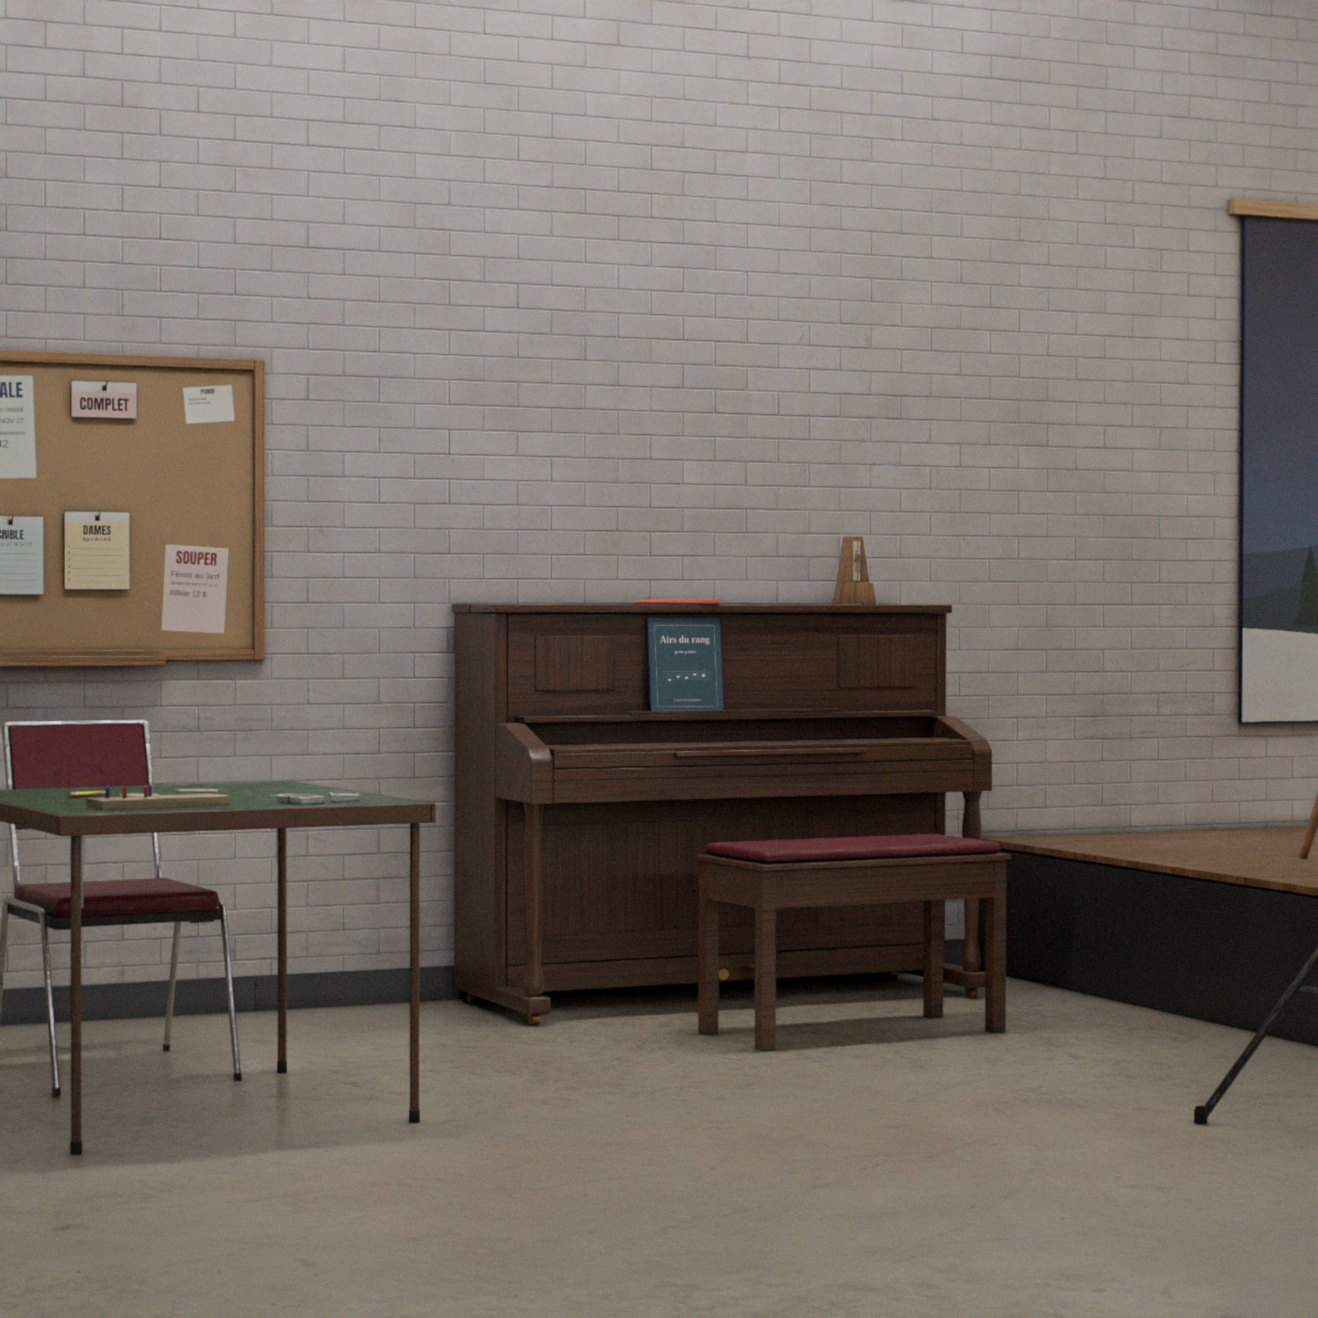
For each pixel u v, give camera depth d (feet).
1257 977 26.008
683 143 28.913
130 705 26.717
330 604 27.490
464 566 28.038
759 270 29.284
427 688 27.905
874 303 29.831
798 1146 20.555
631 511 28.752
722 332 29.127
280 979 23.653
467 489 28.037
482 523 28.107
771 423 29.370
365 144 27.550
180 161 26.818
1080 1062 24.336
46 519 26.328
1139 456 31.191
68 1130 21.097
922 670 28.787
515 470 28.238
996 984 25.974
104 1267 16.776
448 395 27.939
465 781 27.651
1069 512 30.842
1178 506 31.408
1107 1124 21.453
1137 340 31.154
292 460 27.311
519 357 28.234
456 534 27.999
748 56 29.190
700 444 29.049
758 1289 16.283
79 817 20.064
